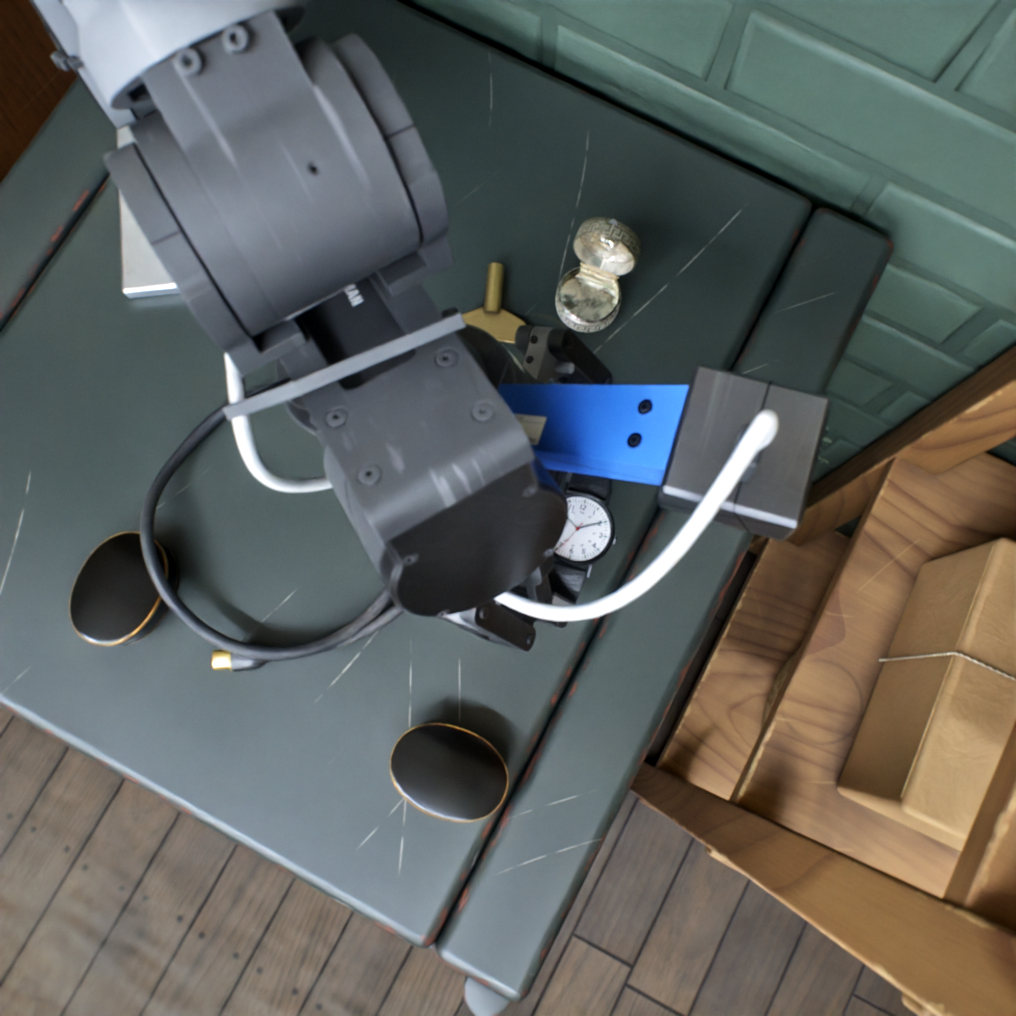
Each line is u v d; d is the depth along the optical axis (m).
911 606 0.736
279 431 0.534
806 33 0.491
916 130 0.510
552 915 0.483
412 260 0.270
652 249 0.560
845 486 0.894
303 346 0.267
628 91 0.602
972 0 0.424
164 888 1.172
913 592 0.745
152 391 0.538
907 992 0.366
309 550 0.520
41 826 1.185
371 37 0.586
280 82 0.219
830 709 0.737
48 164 0.566
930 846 0.717
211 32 0.210
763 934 1.171
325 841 0.489
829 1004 1.155
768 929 1.172
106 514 0.523
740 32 0.513
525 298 0.552
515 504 0.261
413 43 0.586
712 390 0.281
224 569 0.517
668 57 0.556
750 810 0.675
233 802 0.493
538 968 0.480
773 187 0.569
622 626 0.514
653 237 0.561
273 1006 1.146
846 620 0.751
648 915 1.173
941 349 0.694
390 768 0.476
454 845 0.490
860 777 0.683
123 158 0.224
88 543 0.519
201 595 0.514
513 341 0.540
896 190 0.561
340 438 0.248
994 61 0.447
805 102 0.531
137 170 0.221
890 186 0.561
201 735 0.499
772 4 0.481
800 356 0.547
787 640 1.116
